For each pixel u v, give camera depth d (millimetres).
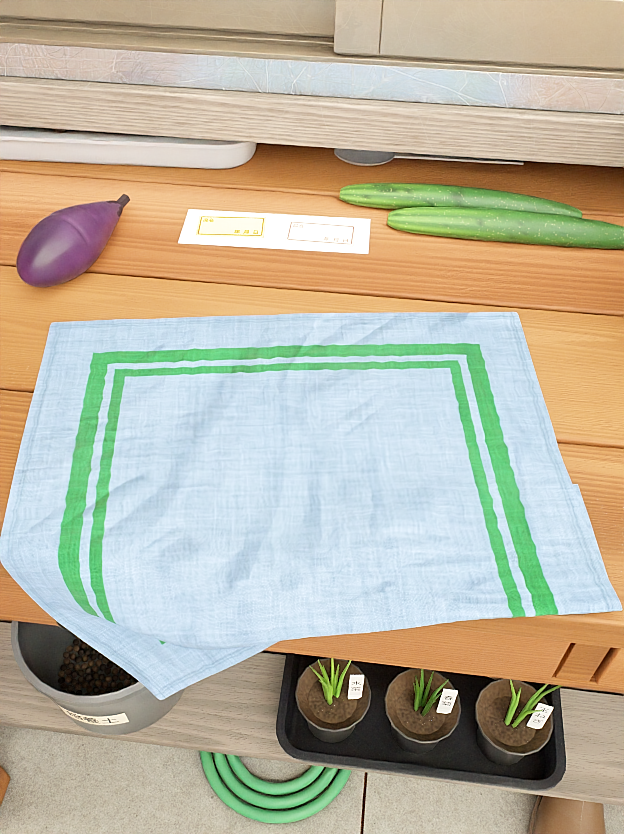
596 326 629
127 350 607
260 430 555
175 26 674
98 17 672
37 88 680
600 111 646
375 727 998
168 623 481
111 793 1155
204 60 654
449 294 654
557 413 569
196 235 703
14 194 747
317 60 642
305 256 687
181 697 1026
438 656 587
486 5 600
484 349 609
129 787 1161
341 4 611
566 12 596
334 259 684
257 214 726
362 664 1052
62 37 668
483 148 671
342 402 572
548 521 505
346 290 659
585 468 537
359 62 639
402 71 641
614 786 957
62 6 669
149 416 564
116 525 503
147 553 489
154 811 1140
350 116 664
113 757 1188
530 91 640
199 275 669
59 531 498
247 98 665
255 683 1038
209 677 1043
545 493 519
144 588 482
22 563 492
